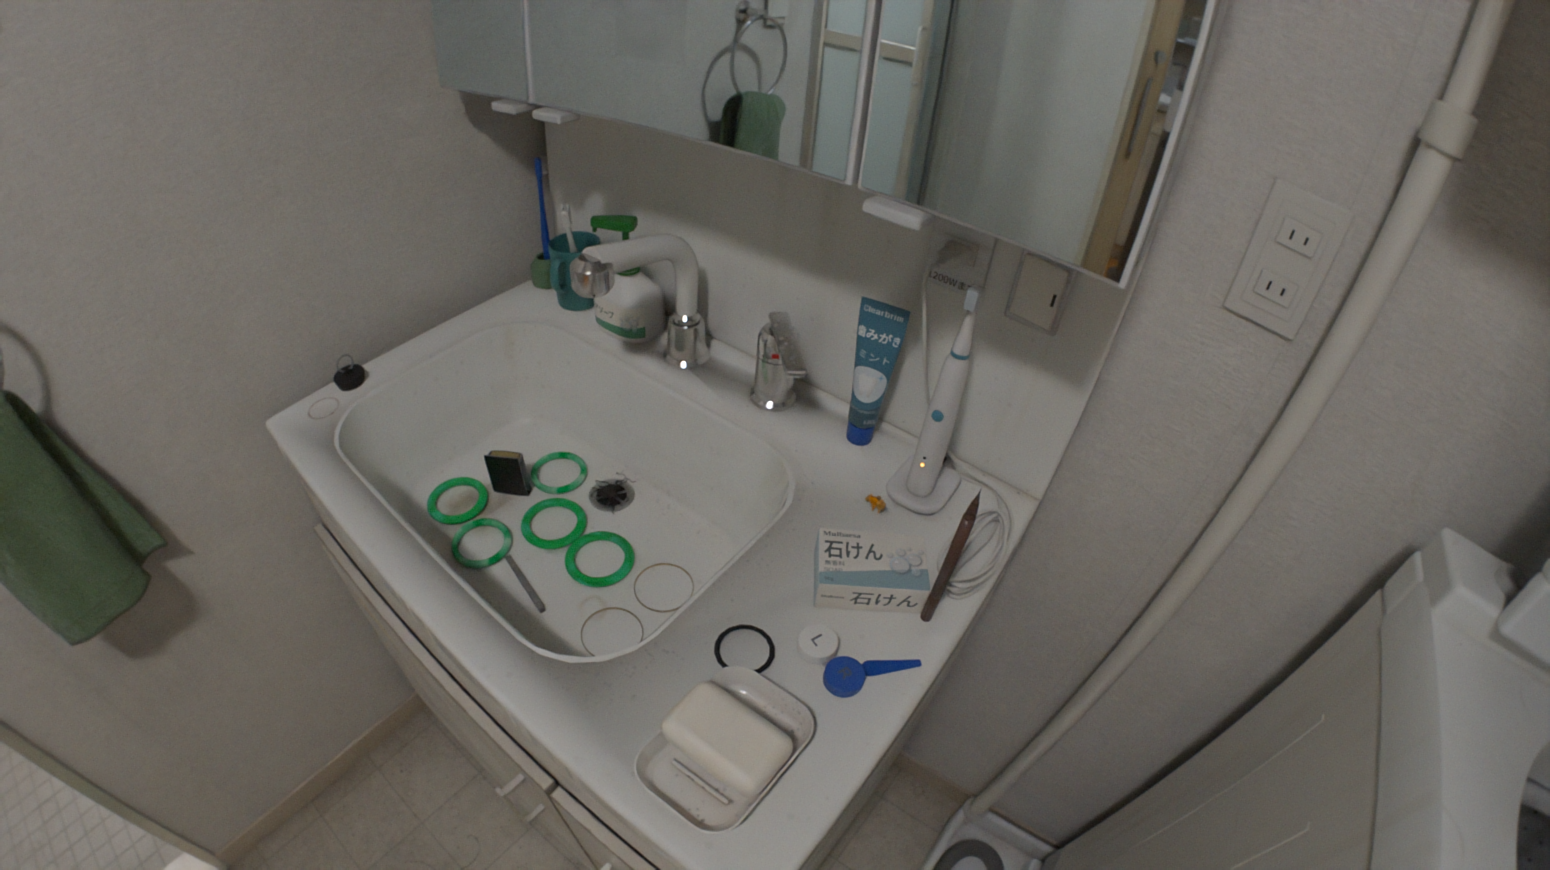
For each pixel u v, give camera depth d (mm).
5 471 406
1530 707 267
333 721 1008
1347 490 464
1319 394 412
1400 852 240
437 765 1113
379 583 675
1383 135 326
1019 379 603
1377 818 278
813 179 629
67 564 489
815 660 499
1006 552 599
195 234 549
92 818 850
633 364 790
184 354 591
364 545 560
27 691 509
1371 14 290
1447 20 255
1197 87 296
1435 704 283
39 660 519
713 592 555
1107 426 605
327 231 685
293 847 933
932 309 625
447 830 1020
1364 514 460
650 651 508
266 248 628
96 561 517
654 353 810
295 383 734
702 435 750
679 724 414
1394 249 327
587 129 782
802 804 421
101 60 386
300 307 698
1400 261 328
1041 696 853
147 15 400
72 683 565
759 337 697
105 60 389
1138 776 806
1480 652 306
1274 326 449
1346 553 486
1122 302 501
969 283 579
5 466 405
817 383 770
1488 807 223
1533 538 347
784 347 646
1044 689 843
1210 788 556
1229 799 500
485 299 940
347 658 988
